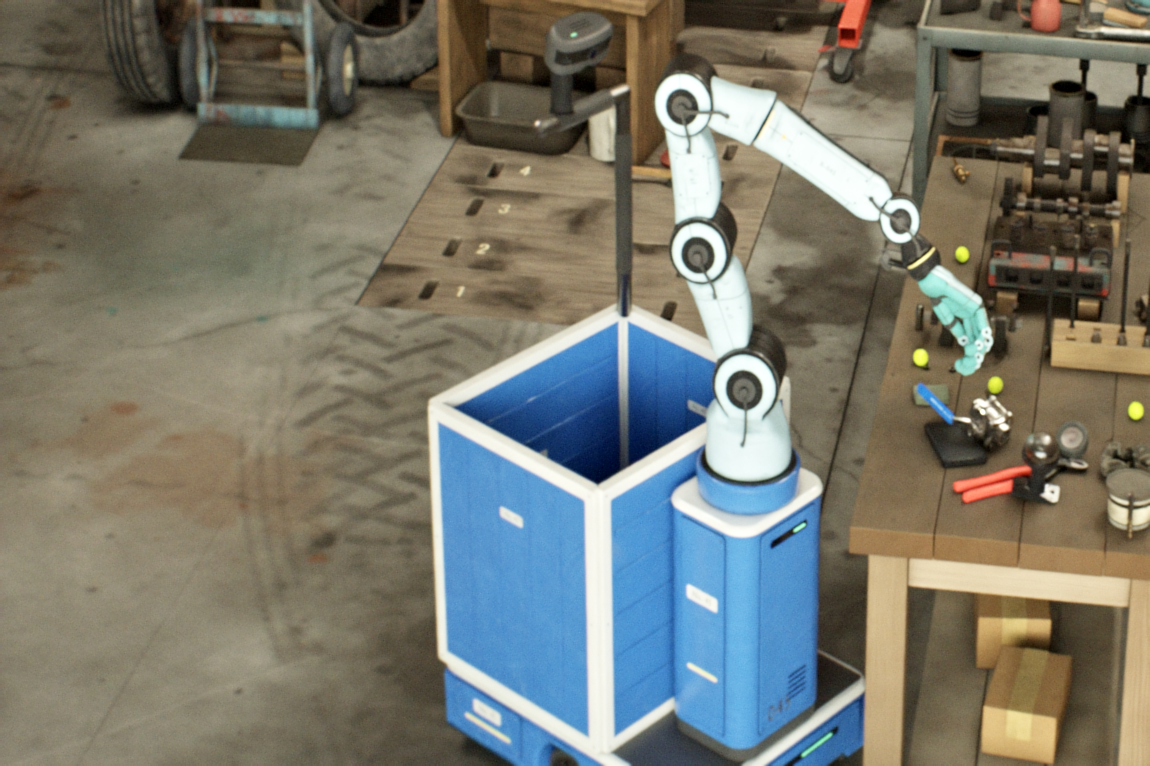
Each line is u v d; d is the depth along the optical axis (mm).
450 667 5337
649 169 7790
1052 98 6785
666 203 7708
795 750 5193
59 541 5995
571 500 4941
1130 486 4620
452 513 5190
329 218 7515
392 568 5976
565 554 4996
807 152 4759
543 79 8382
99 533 6034
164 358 6763
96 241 7321
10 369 6672
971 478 4747
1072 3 6755
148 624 5730
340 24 8066
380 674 5619
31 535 6010
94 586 5845
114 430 6438
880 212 4771
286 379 6701
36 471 6253
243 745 5377
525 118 8169
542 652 5123
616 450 5632
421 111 8194
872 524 4598
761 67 8622
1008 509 4661
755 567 4949
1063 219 5696
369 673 5620
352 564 5981
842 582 6019
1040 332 5243
